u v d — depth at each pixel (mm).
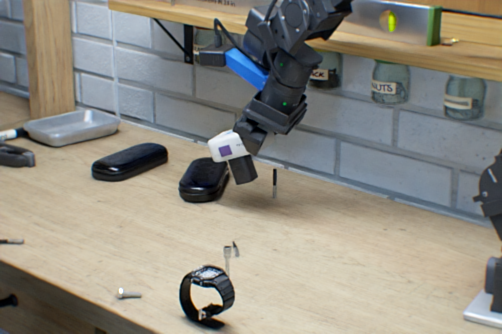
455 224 1526
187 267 1374
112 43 2042
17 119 2086
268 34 1409
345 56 1646
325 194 1646
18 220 1534
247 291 1304
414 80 1567
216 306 1213
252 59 1526
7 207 1585
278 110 1469
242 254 1416
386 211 1575
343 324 1220
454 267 1378
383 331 1204
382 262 1393
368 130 1651
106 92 2087
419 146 1591
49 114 2087
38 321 1484
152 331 1210
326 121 1707
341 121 1685
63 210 1574
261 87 1484
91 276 1346
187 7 1728
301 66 1427
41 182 1695
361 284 1326
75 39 2112
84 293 1298
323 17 1353
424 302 1278
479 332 1204
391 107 1612
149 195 1638
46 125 1955
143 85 2010
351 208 1587
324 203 1607
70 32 2080
